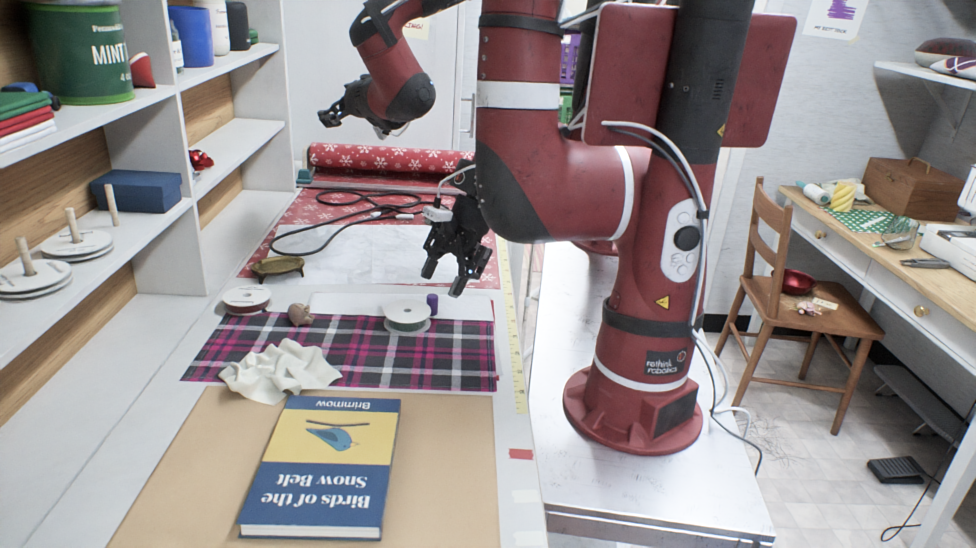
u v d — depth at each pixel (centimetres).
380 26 101.9
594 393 89.2
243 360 91.5
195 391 85.8
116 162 98.3
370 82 115.6
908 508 197.5
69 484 70.0
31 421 78.2
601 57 70.5
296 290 113.6
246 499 66.7
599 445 85.5
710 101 69.7
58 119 71.5
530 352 261.4
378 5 102.0
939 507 167.8
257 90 148.7
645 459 83.6
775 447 219.5
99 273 76.2
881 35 233.5
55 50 74.7
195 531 65.2
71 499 67.8
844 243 215.0
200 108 131.2
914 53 236.8
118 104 80.1
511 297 117.0
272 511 65.6
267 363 91.7
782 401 244.5
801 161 254.3
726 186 256.7
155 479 71.2
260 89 148.6
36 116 63.6
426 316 103.2
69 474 70.9
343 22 173.1
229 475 72.5
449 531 67.5
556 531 77.8
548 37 73.1
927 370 244.7
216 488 70.6
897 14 230.3
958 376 229.6
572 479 79.3
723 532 74.3
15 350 61.8
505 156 75.9
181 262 106.3
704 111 70.2
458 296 106.0
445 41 176.2
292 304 103.8
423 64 178.8
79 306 91.9
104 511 66.7
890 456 219.5
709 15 66.1
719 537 75.0
